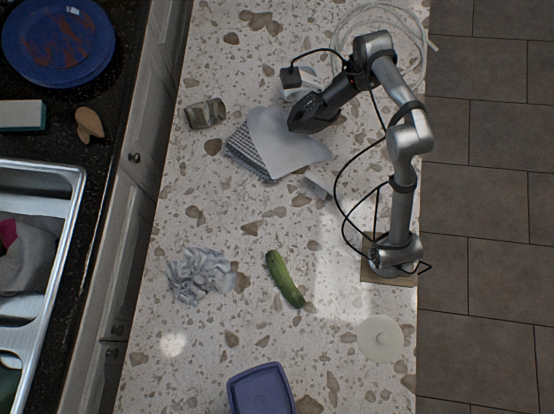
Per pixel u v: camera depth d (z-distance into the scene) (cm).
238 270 127.8
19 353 109.1
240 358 121.7
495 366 195.3
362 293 126.0
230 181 134.8
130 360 121.8
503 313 200.9
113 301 136.0
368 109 140.8
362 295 125.9
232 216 131.9
